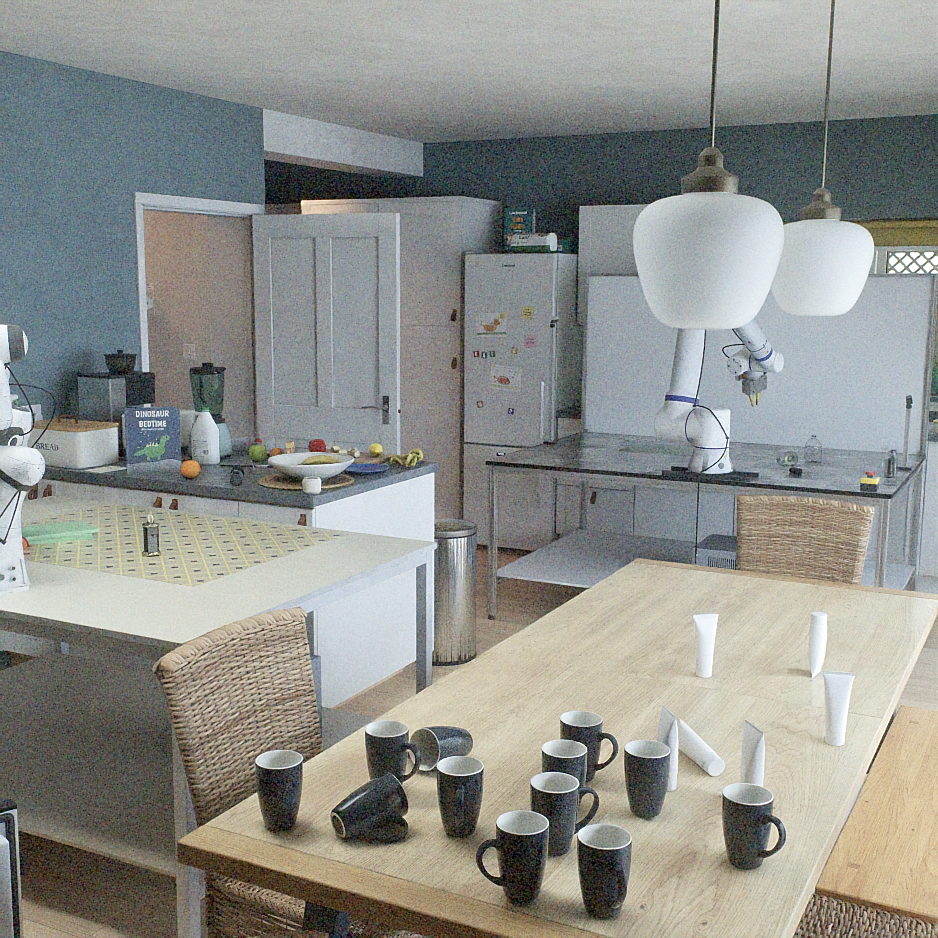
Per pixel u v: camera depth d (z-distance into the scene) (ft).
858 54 15.682
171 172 18.977
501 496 23.821
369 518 14.910
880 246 22.025
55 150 16.844
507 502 23.776
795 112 21.003
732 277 6.670
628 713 8.513
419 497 16.023
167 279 22.126
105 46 15.511
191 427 17.048
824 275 9.560
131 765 11.613
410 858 6.362
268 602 10.068
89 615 9.652
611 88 18.477
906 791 9.450
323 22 13.909
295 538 12.549
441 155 25.820
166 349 22.374
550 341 20.638
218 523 13.291
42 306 16.849
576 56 15.875
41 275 16.790
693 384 17.639
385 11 13.312
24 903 10.513
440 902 5.916
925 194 21.434
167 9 13.337
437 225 24.001
